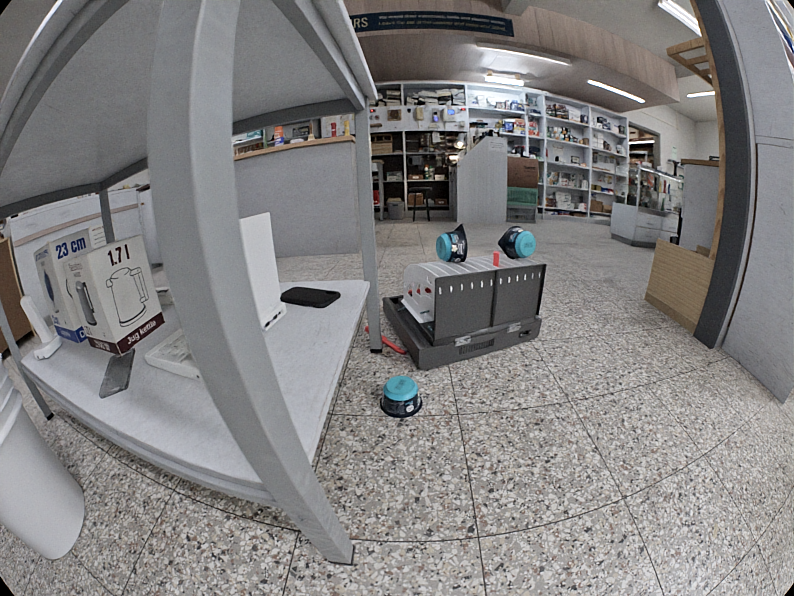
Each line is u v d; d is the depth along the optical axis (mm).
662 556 167
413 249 2126
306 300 621
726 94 308
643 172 5391
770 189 284
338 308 604
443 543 322
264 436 152
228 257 124
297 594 228
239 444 159
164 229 101
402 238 2558
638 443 415
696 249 969
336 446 524
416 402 613
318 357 431
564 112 3353
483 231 2862
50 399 414
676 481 286
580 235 2820
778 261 303
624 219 2455
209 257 108
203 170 97
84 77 111
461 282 686
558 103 3462
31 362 278
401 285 1402
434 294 707
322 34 235
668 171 3631
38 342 726
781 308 294
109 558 137
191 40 65
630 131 4870
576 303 1118
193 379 360
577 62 2125
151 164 88
